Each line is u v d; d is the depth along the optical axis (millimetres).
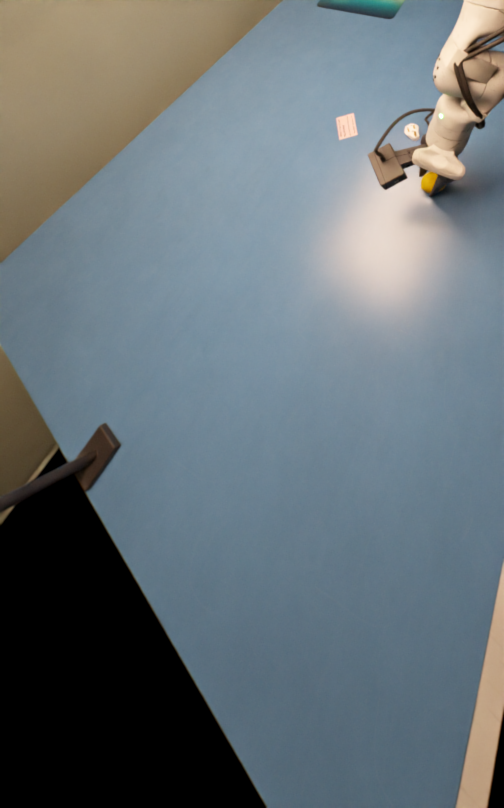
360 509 424
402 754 322
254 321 578
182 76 1056
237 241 673
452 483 426
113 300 637
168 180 795
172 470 474
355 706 341
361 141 781
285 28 1116
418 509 417
